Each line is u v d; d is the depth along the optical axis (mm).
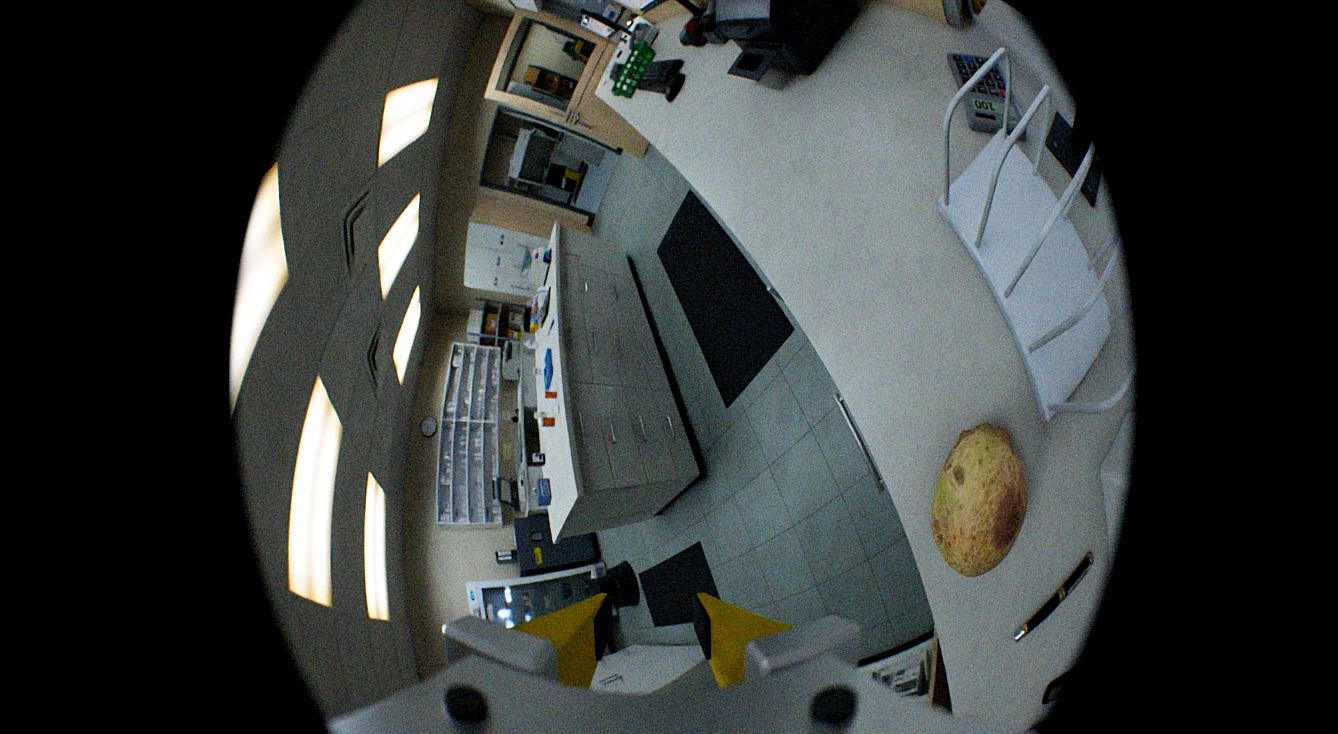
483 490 2743
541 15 1113
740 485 1514
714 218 1789
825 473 1121
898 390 246
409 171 1274
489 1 667
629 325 2033
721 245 1714
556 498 1426
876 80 215
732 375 1599
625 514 1677
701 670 1173
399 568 1457
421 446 2489
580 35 1463
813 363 1208
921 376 223
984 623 99
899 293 244
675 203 2190
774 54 297
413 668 956
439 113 1392
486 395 3626
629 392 1659
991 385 149
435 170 1942
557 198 5817
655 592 2111
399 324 1920
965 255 168
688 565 1800
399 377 2041
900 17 128
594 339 1721
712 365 1734
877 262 265
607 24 967
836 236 309
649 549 2225
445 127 1718
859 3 178
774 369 1385
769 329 1406
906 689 438
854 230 287
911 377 233
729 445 1601
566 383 1371
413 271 2121
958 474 132
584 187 5056
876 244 264
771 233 397
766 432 1403
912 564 724
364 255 888
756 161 419
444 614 1703
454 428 2861
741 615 71
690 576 1775
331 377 631
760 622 62
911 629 642
